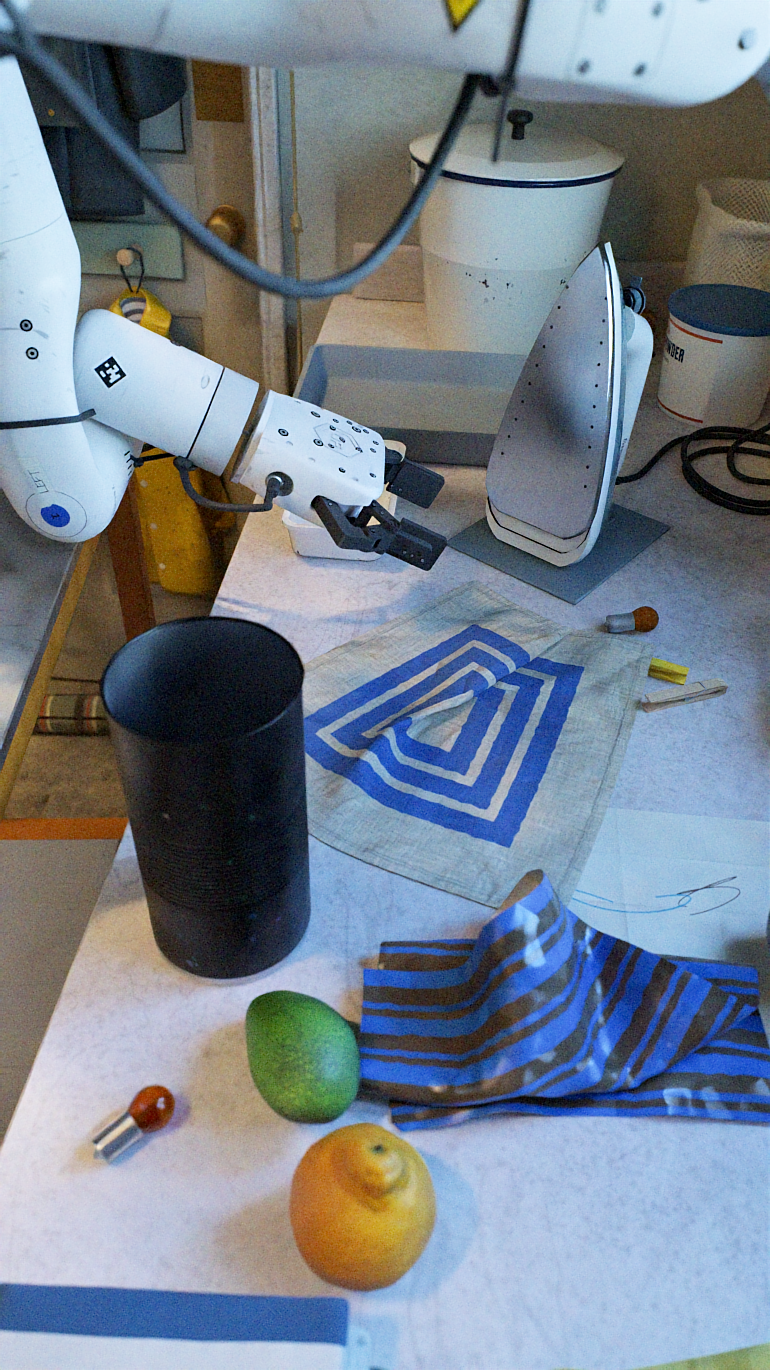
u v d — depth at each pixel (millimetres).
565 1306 471
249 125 1361
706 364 1131
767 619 894
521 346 1265
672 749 762
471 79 381
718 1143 532
